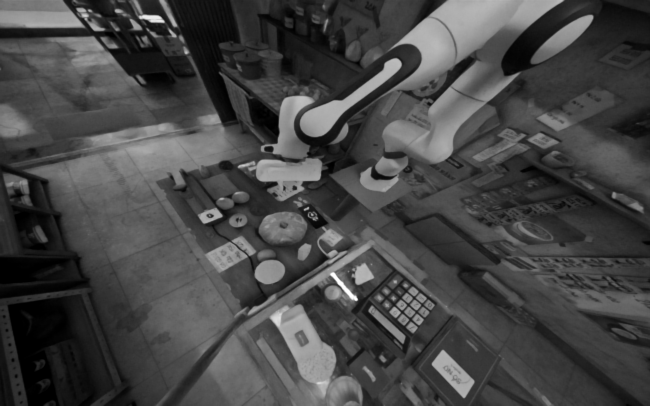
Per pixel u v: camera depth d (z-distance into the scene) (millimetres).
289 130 429
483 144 876
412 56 273
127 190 1464
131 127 1834
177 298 1129
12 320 868
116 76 2251
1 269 905
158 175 1580
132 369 940
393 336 424
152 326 1041
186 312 1098
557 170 695
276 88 1255
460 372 420
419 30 282
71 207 1330
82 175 1478
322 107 318
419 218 1520
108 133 1750
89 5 1795
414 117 1034
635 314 850
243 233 689
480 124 804
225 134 1976
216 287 1191
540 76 633
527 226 954
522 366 1200
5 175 1387
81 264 1152
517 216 949
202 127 1977
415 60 275
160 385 924
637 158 593
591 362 1178
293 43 1346
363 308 446
